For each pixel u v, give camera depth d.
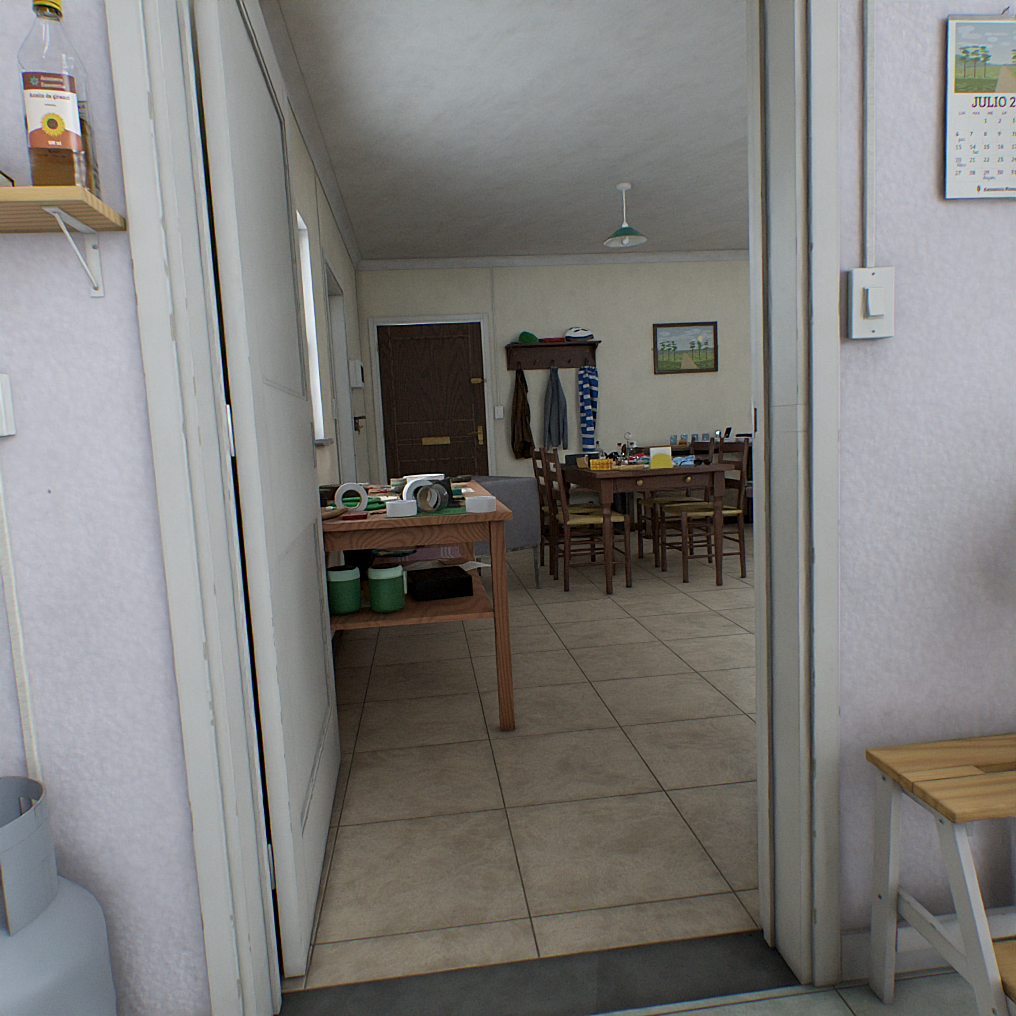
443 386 6.634
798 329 1.174
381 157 4.074
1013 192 1.183
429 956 1.422
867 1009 1.241
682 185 4.831
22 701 1.091
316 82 3.182
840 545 1.224
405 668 3.193
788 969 1.339
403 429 6.622
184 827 1.147
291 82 3.129
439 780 2.143
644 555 5.624
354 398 5.554
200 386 1.104
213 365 1.170
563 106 3.549
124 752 1.124
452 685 2.946
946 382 1.215
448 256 6.428
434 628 3.827
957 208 1.186
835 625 1.225
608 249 6.481
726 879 1.613
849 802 1.278
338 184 4.468
